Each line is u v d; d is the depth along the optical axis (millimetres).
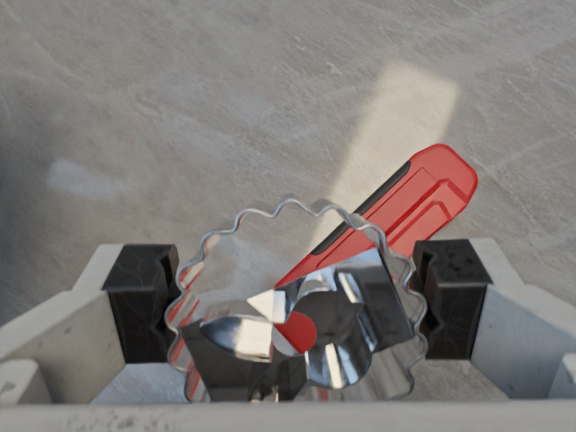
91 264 92
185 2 277
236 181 262
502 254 91
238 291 255
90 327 83
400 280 91
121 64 274
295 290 86
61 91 275
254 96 267
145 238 261
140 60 274
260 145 264
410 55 265
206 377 90
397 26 267
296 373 88
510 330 82
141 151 267
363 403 54
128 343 92
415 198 235
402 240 233
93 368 86
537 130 256
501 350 85
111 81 274
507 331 82
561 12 263
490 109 259
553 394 69
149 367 253
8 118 275
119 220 263
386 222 234
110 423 52
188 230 261
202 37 273
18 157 271
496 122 258
